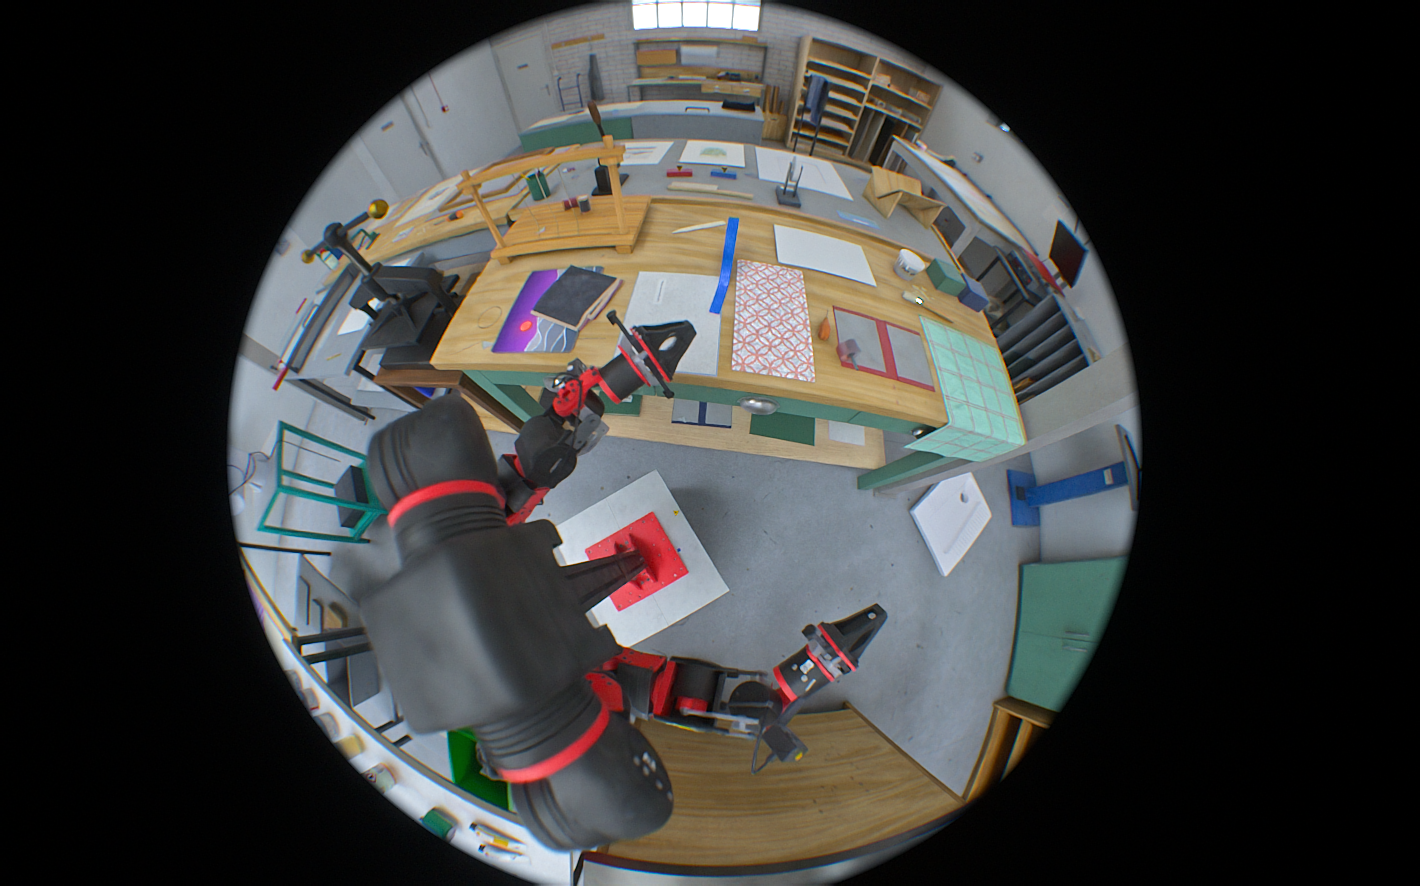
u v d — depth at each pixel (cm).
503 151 301.3
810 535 130.6
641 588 79.2
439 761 81.7
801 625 117.5
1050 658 66.0
